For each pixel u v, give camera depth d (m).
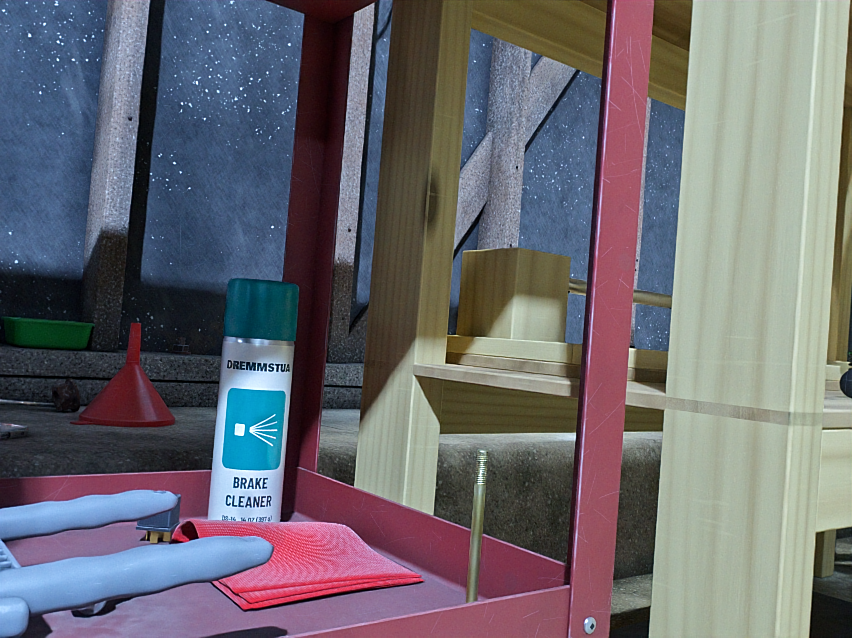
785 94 0.488
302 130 0.808
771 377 0.481
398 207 0.807
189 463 0.816
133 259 1.313
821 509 0.495
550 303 0.812
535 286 0.798
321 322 0.800
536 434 1.240
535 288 0.798
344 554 0.632
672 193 2.171
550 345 0.723
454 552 0.610
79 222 1.262
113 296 1.211
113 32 1.235
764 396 0.484
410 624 0.405
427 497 0.779
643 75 0.502
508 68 1.722
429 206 0.771
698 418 0.518
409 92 0.808
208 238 1.390
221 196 1.402
